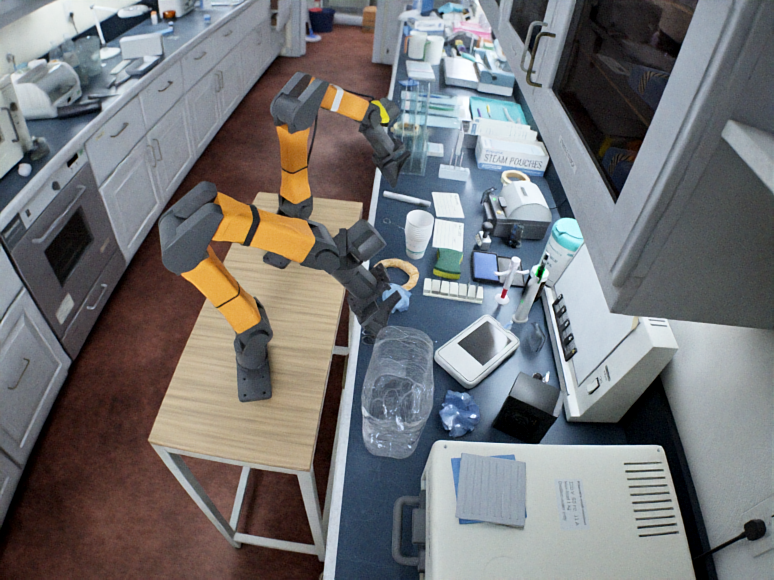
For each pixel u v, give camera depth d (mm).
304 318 1072
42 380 1482
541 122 889
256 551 1429
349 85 4143
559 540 618
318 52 4759
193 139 2720
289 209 1146
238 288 801
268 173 2971
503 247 1334
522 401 834
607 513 651
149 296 2135
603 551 608
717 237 464
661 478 707
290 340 1023
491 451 711
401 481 829
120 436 1624
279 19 3907
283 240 758
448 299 1164
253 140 3259
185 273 694
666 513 655
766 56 315
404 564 674
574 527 633
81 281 1724
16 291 1311
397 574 709
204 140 2899
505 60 2161
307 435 872
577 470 700
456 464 685
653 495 676
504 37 1172
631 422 925
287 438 862
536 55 871
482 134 1647
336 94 1030
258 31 3584
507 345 1051
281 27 4253
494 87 2131
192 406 876
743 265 492
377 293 915
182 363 941
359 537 746
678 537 626
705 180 413
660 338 776
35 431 1429
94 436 1600
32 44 1727
